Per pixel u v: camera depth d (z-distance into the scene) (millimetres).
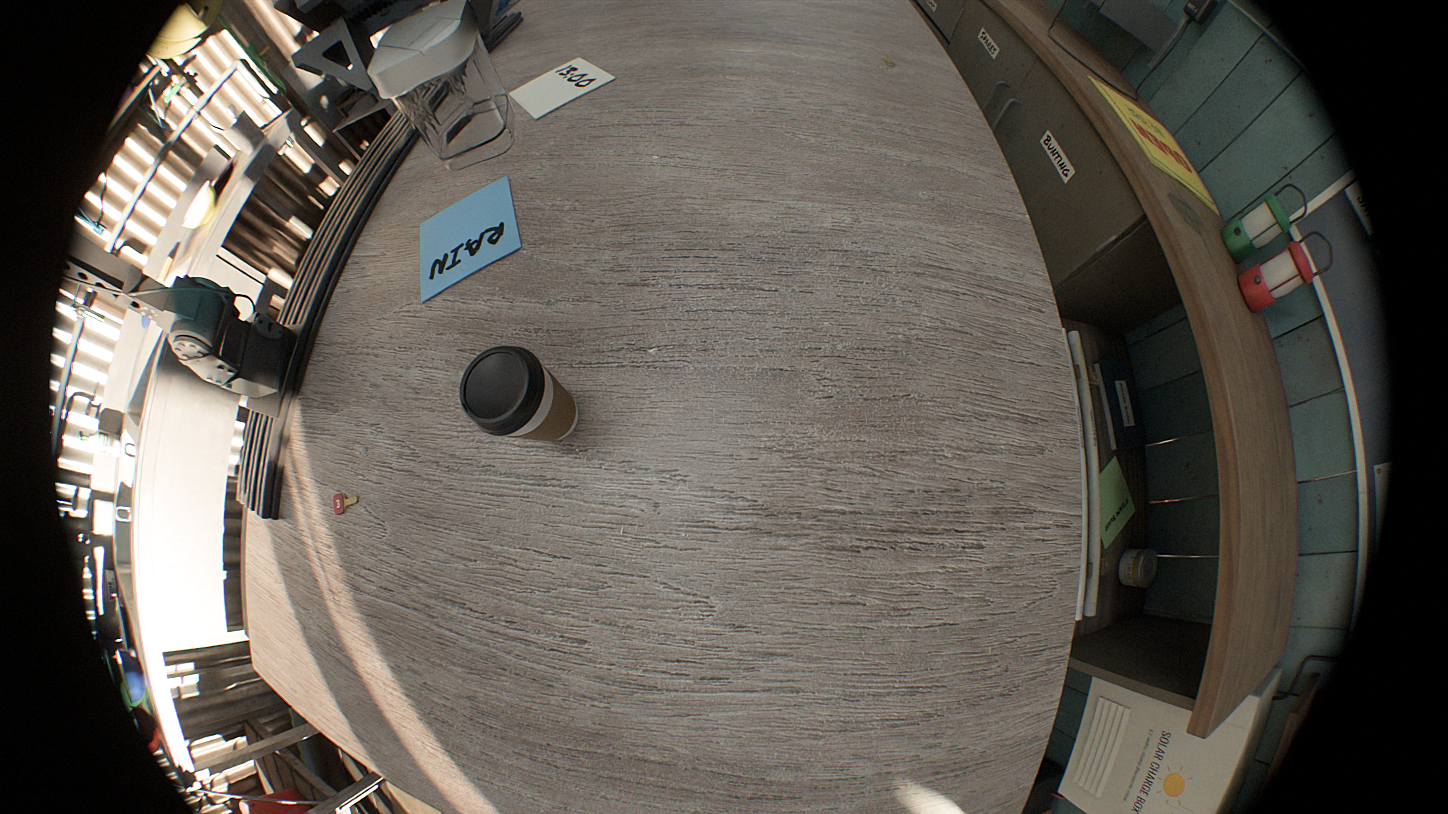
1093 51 454
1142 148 316
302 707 219
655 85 465
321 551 287
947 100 467
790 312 354
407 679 255
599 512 307
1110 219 396
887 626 277
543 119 452
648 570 294
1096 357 631
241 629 407
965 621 274
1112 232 397
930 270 368
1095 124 361
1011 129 610
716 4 569
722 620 283
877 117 442
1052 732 584
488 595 286
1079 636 476
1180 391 475
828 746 247
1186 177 310
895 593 285
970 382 334
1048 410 325
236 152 500
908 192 399
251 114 491
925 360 340
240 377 242
